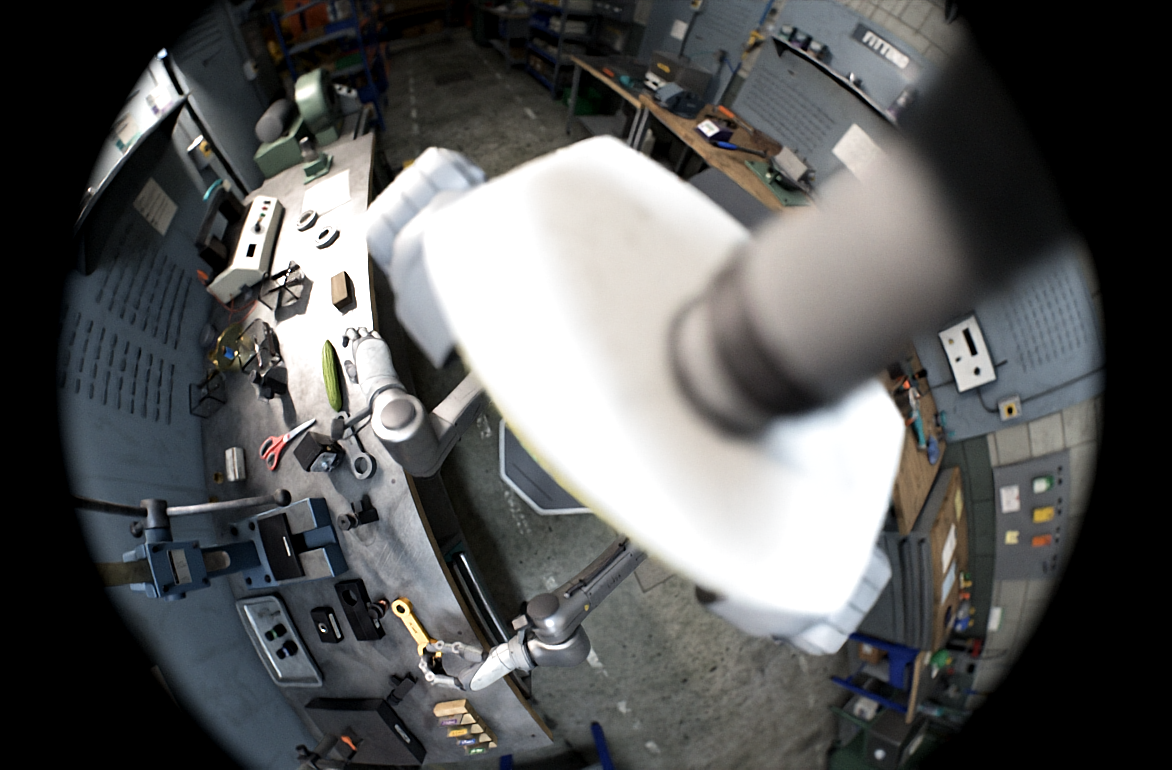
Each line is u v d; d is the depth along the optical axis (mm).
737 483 102
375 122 1953
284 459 472
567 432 100
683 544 93
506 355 105
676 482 99
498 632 584
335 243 668
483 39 3086
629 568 436
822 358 54
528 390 103
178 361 362
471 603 527
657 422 105
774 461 107
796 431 113
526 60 2657
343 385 557
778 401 75
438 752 282
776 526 98
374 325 627
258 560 328
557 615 336
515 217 126
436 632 424
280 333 559
